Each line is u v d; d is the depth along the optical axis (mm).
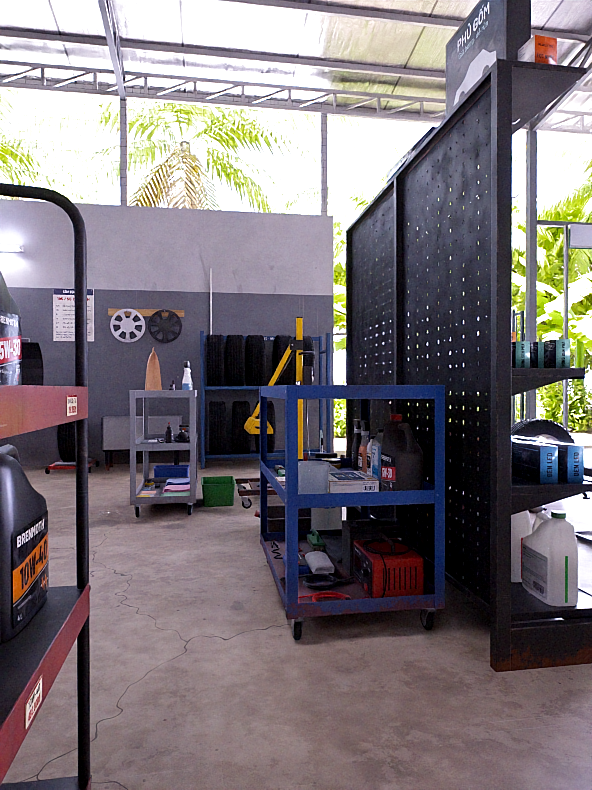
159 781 1172
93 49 5943
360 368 3116
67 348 6061
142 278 6183
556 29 5846
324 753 1261
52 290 6028
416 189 2280
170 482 4117
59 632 775
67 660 1697
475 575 1795
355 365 3219
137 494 3860
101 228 6104
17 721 601
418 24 5650
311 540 2551
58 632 775
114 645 1795
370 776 1186
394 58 6194
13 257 5959
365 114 6619
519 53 1700
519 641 1628
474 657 1709
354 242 3229
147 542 3002
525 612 1673
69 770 1207
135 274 6170
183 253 6253
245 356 6249
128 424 5674
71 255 6056
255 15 5561
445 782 1167
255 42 5909
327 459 2634
